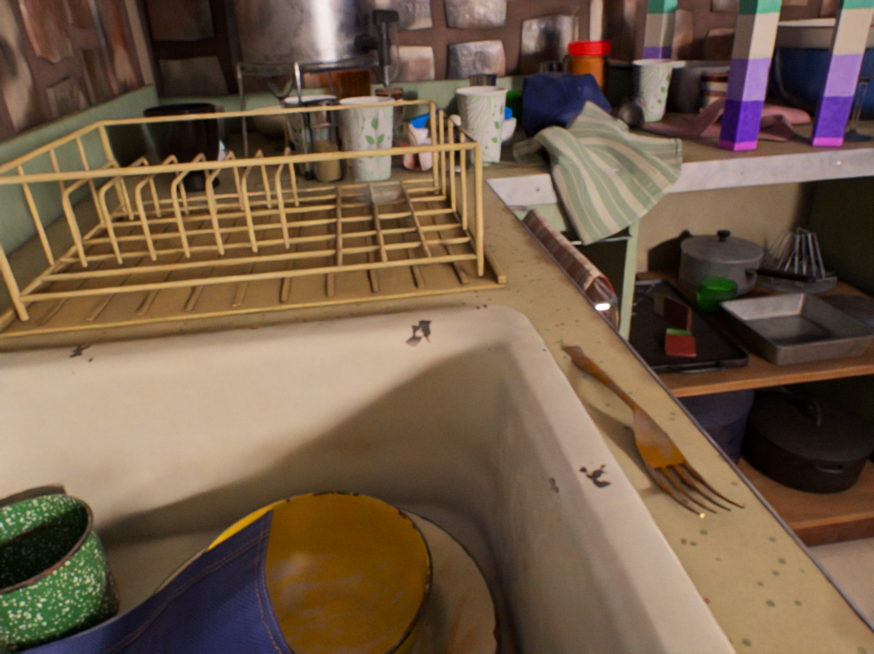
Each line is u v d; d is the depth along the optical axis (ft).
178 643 1.129
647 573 0.858
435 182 2.695
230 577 1.170
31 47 2.795
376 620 1.379
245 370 1.519
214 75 4.380
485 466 1.567
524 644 1.284
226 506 1.651
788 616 0.838
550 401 1.237
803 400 5.136
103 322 1.728
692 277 5.025
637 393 1.325
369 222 2.432
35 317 1.778
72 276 1.853
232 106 4.432
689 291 5.095
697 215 5.412
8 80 2.544
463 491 1.656
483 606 1.346
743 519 0.995
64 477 1.557
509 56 4.615
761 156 3.163
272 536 1.466
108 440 1.538
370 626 1.367
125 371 1.484
